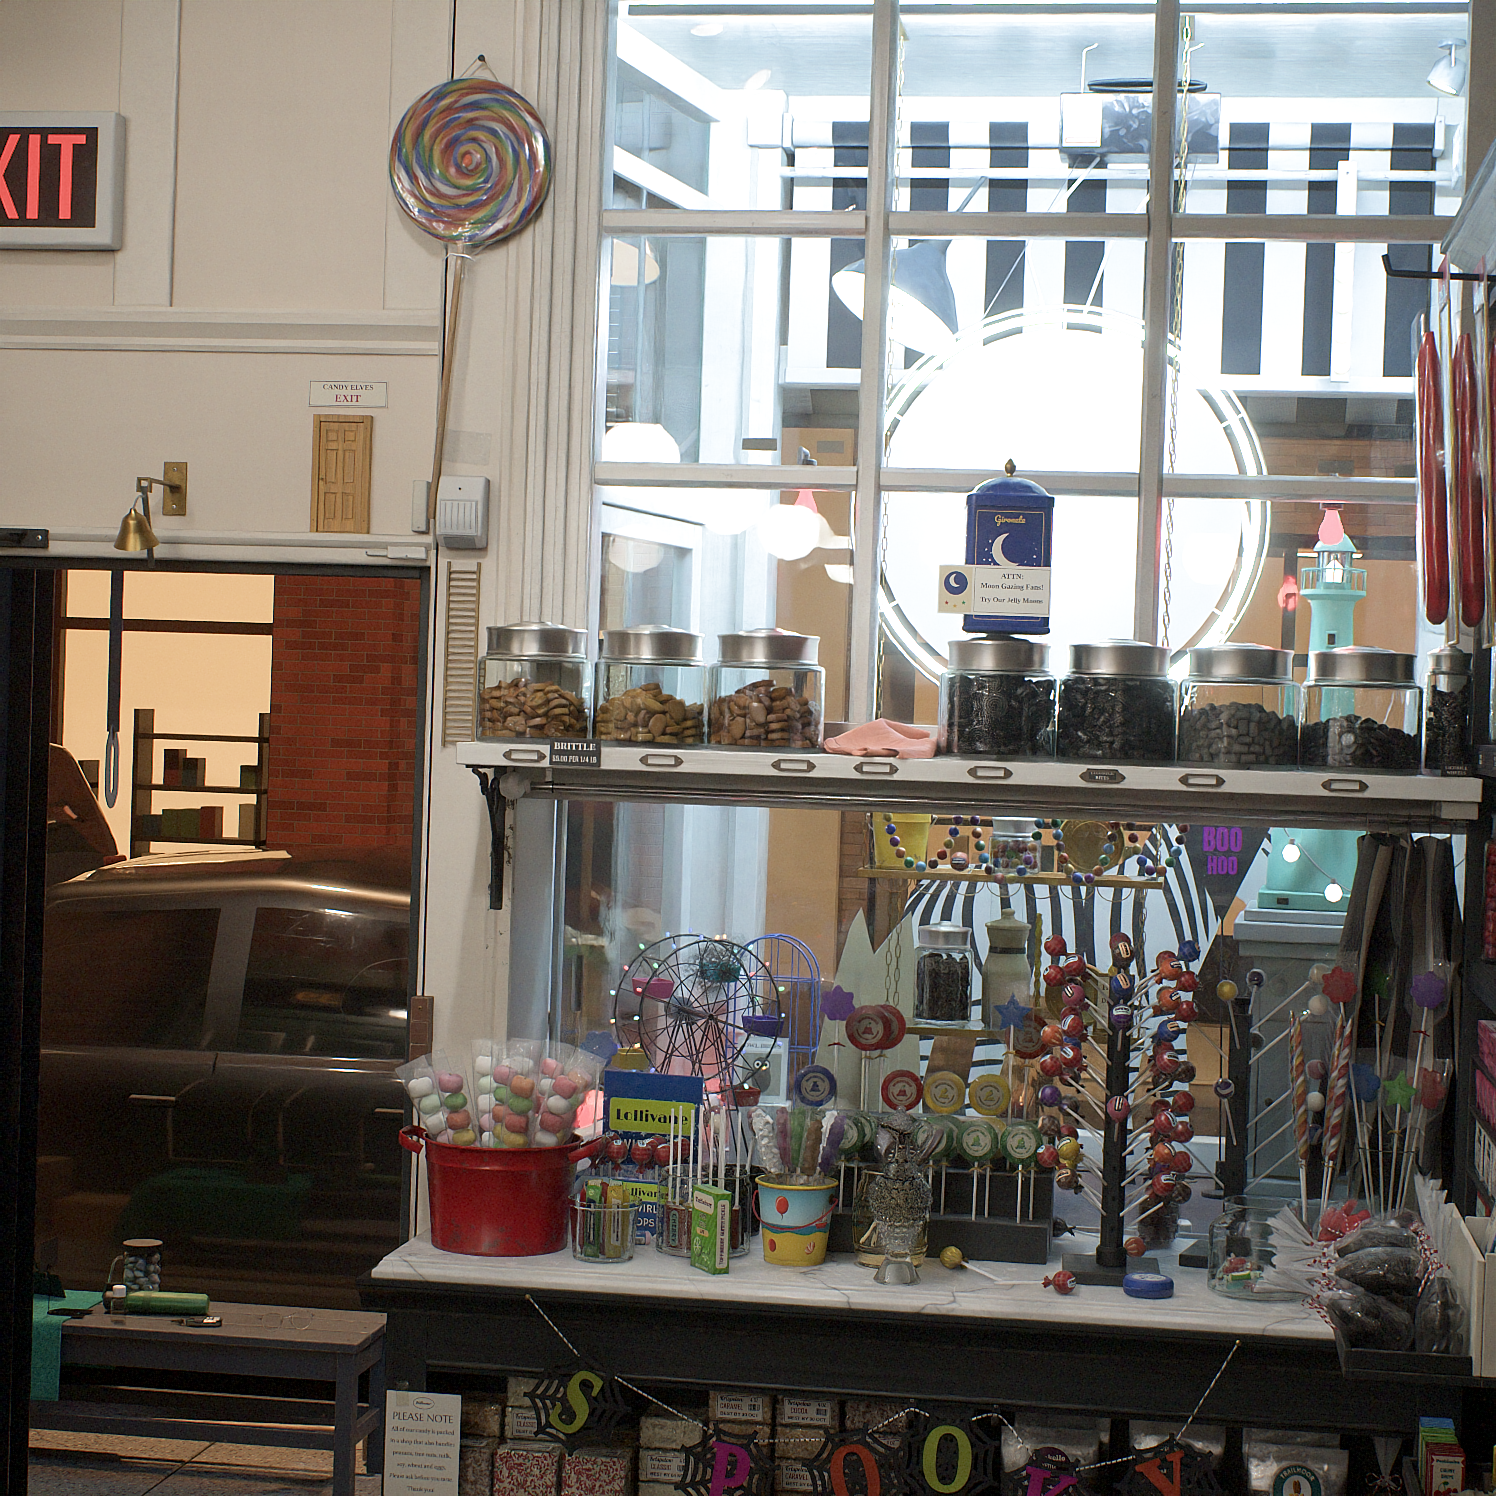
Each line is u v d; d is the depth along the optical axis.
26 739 5.366
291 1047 7.793
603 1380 3.974
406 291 4.310
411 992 4.342
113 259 4.392
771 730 4.039
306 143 4.345
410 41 4.305
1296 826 4.093
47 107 4.405
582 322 4.239
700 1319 3.971
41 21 4.405
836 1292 3.928
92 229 4.330
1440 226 4.058
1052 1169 4.254
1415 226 4.063
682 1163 4.317
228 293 4.365
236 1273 7.765
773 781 4.204
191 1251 7.774
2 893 5.377
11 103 4.414
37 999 5.465
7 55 4.414
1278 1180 4.616
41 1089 7.852
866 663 4.184
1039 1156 4.053
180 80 4.373
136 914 7.986
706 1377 3.983
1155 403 4.119
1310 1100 4.138
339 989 7.826
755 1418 4.057
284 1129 7.744
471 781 4.271
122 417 4.392
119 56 4.387
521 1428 4.107
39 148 4.340
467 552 4.268
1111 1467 4.124
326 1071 7.747
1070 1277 3.910
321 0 4.340
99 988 7.919
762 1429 4.059
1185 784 3.915
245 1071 7.779
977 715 4.003
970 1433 3.920
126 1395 6.988
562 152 4.241
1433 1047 4.066
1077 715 3.990
